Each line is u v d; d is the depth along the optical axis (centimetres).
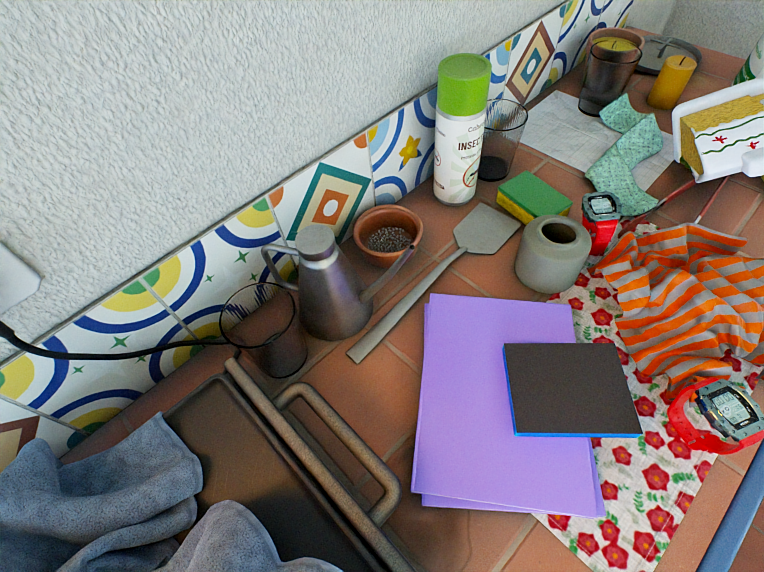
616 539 37.3
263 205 45.7
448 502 39.2
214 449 37.4
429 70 53.8
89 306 38.1
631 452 41.4
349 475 42.3
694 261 49.2
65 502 30.2
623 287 46.8
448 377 45.5
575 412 41.0
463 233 59.7
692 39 109.1
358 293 49.2
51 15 25.6
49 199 31.3
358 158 52.5
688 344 44.7
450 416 43.0
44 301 35.3
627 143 65.3
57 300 36.1
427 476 39.8
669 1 103.1
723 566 35.7
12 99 26.5
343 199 55.0
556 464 39.6
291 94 41.2
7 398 37.0
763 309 45.0
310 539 32.8
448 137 53.7
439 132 54.4
